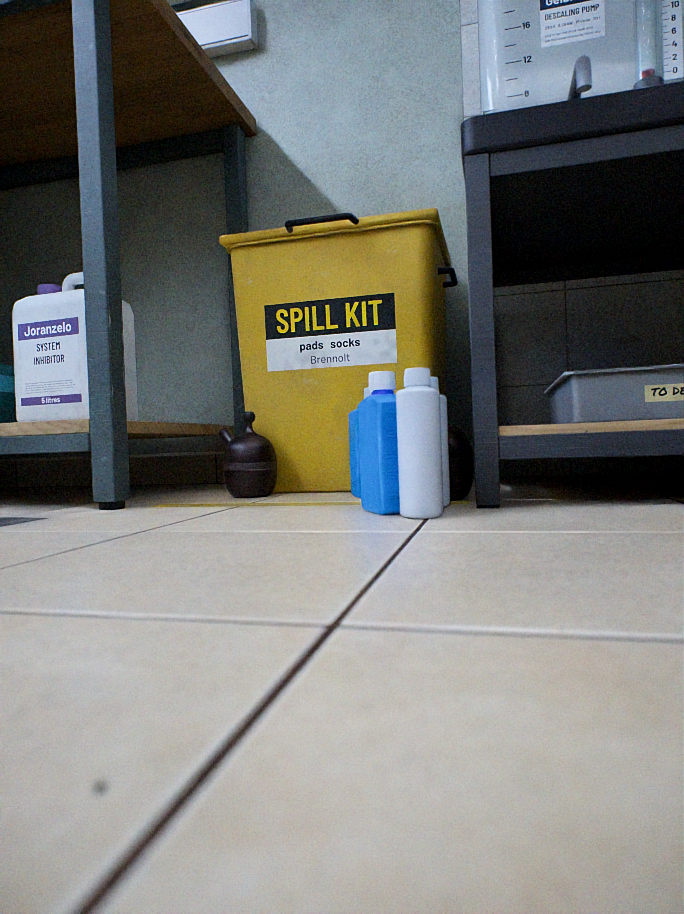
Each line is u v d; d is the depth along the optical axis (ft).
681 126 2.259
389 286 3.412
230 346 4.882
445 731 0.591
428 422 2.185
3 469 5.440
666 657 0.764
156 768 0.541
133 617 1.049
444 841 0.428
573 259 3.887
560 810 0.459
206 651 0.849
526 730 0.587
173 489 4.387
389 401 2.333
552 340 4.248
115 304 3.018
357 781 0.509
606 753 0.539
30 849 0.436
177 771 0.534
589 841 0.423
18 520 2.588
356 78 4.572
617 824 0.440
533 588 1.134
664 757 0.529
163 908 0.375
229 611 1.052
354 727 0.606
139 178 5.051
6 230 5.396
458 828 0.442
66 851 0.432
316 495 3.410
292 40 4.690
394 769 0.525
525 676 0.720
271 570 1.387
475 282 2.453
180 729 0.615
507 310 4.319
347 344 3.489
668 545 1.516
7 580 1.385
